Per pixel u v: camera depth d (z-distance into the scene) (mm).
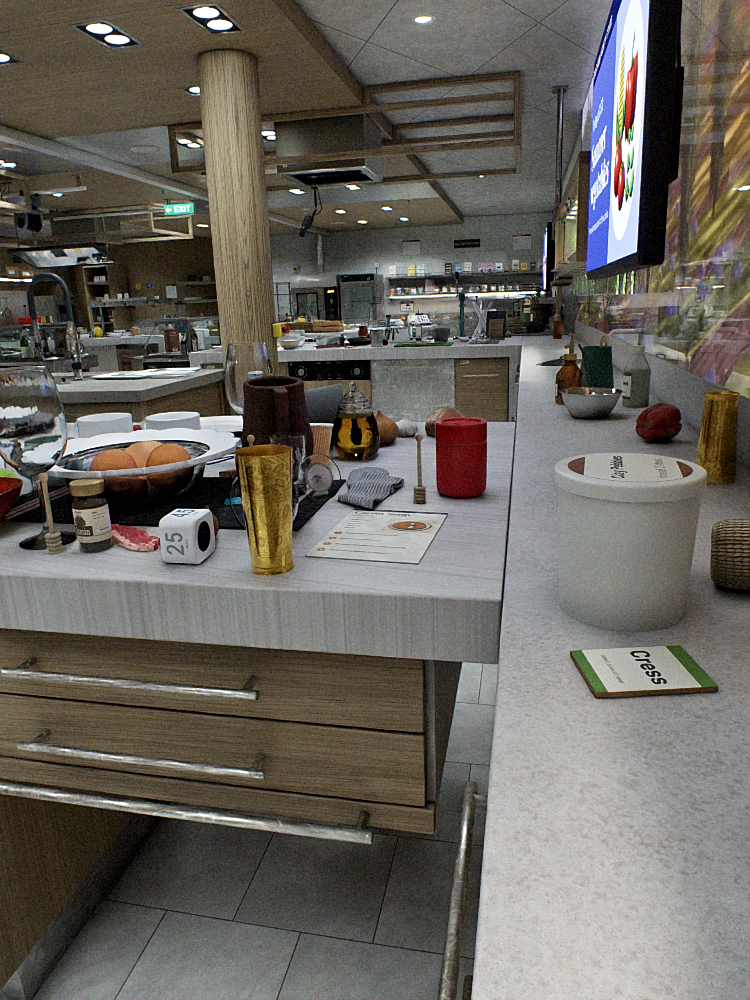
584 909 361
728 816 420
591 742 498
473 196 9429
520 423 1765
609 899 366
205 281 12590
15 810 1224
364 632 787
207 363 5177
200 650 877
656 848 399
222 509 1096
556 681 579
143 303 11001
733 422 1126
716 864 385
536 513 1030
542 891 373
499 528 969
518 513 1033
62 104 4142
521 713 536
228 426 1833
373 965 1327
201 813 897
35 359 5780
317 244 12004
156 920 1443
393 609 772
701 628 659
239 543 948
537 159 7006
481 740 2006
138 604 841
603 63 1225
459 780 1841
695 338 1652
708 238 1544
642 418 1468
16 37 3094
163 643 886
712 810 426
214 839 1665
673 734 502
